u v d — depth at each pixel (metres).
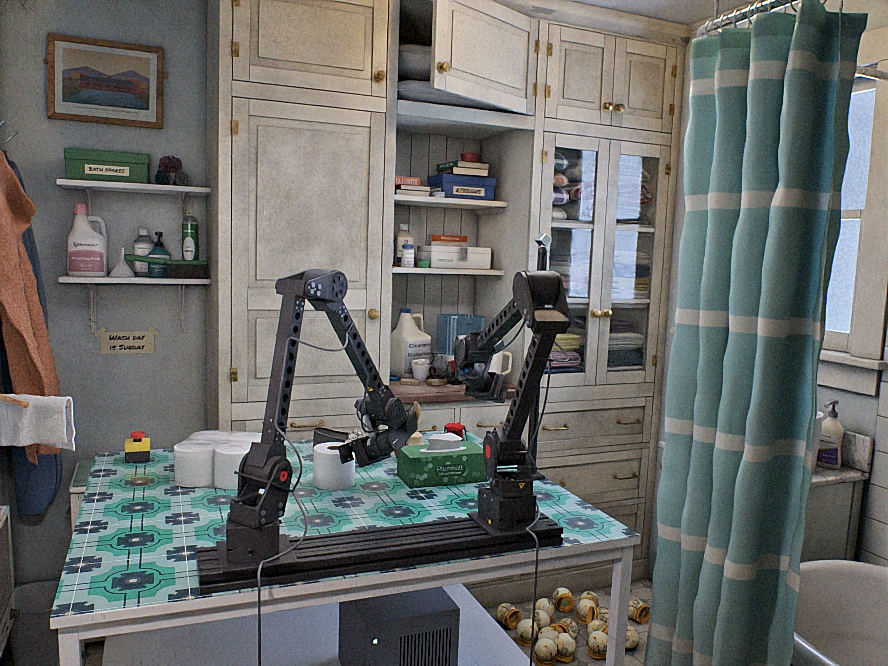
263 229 2.316
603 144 2.778
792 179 1.353
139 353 2.678
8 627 2.033
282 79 2.278
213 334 2.470
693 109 1.581
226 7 2.184
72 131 2.496
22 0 2.383
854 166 2.288
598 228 2.817
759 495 1.441
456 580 1.456
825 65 1.389
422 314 3.096
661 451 3.056
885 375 2.096
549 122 2.673
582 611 2.721
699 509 1.598
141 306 2.660
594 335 2.874
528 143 2.716
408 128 2.869
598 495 2.985
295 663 2.020
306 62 2.302
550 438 2.862
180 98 2.621
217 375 2.351
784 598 1.517
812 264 1.436
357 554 1.369
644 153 2.859
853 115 2.286
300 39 2.285
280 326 1.373
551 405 2.836
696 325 1.610
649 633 1.728
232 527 1.296
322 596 1.349
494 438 1.543
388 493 1.837
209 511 1.664
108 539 1.482
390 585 1.400
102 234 2.480
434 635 1.847
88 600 1.225
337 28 2.326
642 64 2.805
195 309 2.738
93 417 2.642
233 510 1.322
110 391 2.654
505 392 1.859
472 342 1.712
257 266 2.324
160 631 2.156
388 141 2.440
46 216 2.498
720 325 1.544
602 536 1.600
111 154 2.389
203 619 1.268
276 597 1.304
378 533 1.474
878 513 2.120
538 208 2.701
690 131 1.584
